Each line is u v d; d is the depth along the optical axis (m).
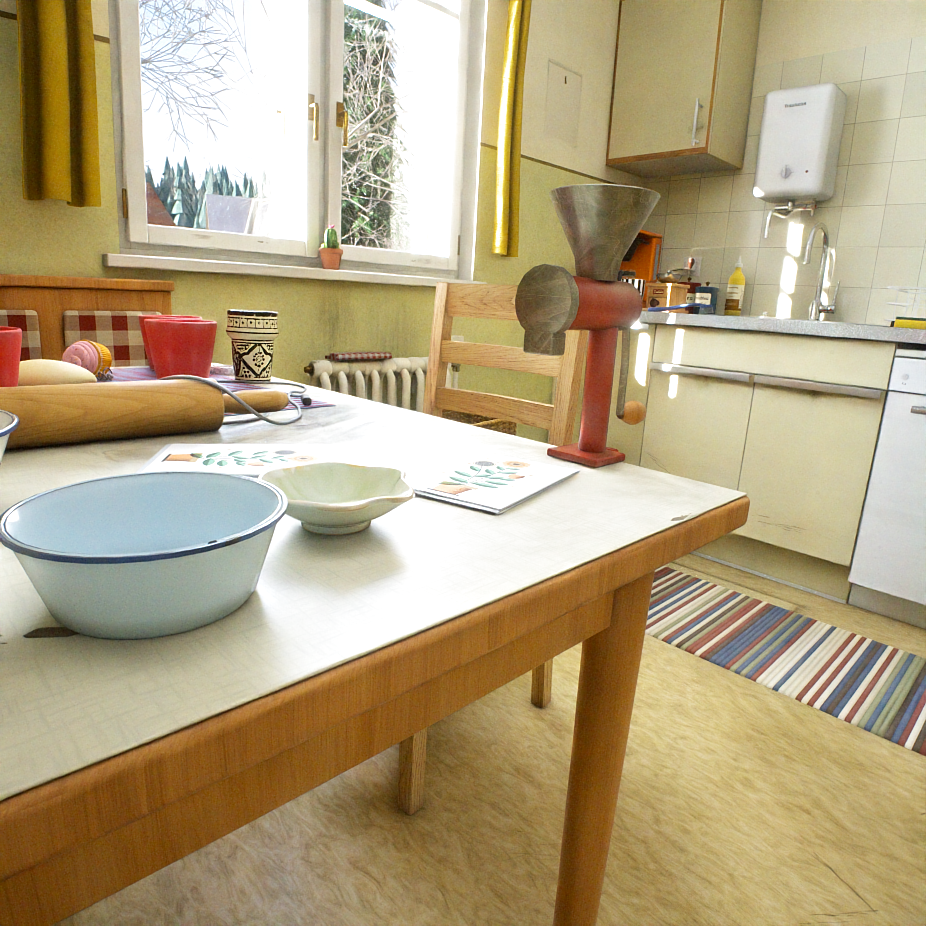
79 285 1.395
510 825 1.115
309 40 1.739
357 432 0.696
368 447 0.629
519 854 1.055
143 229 1.554
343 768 0.356
